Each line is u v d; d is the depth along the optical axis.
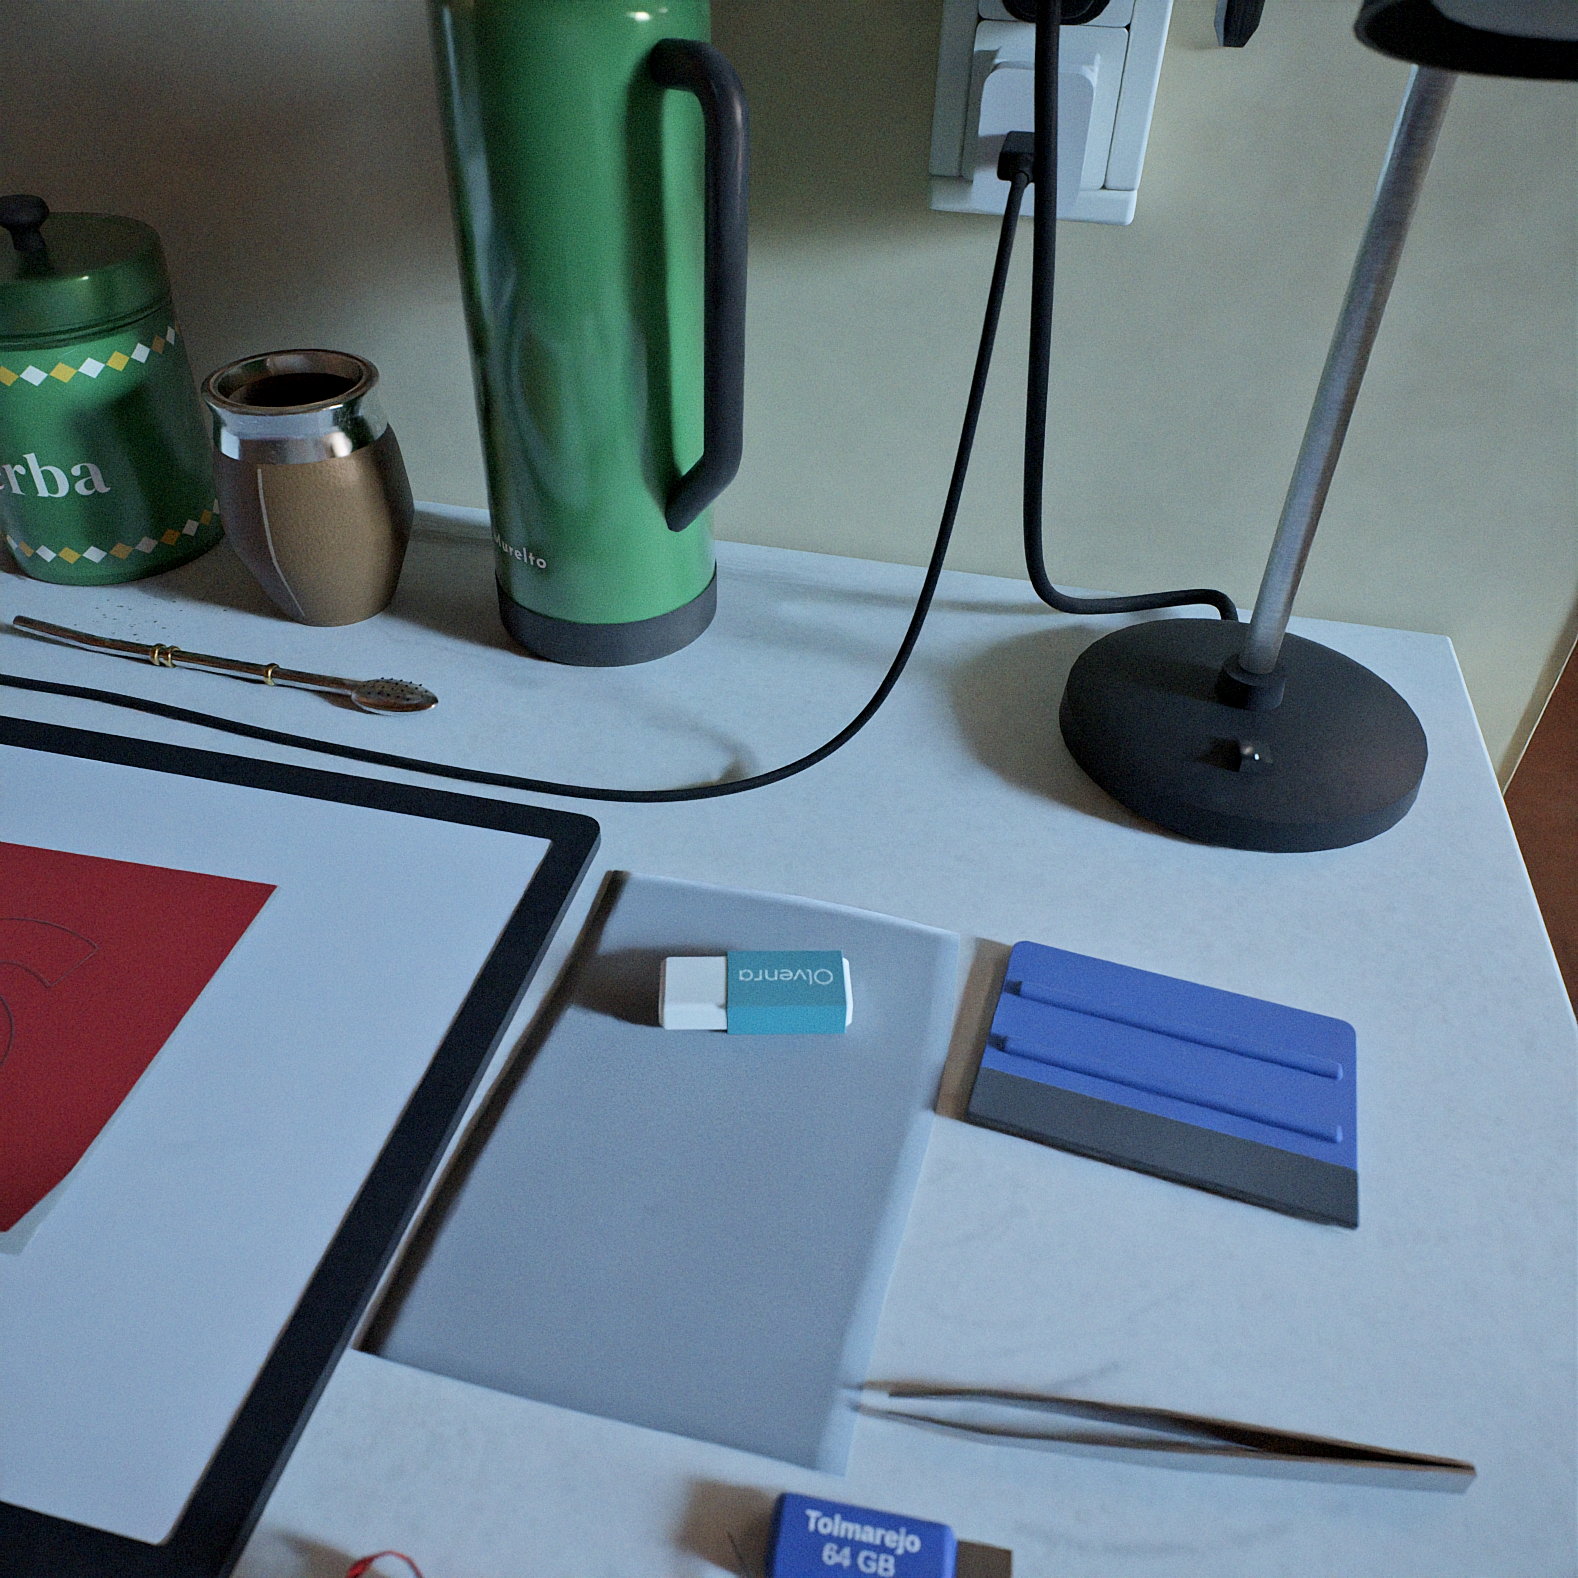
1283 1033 0.374
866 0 0.465
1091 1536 0.272
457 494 0.630
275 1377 0.288
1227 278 0.494
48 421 0.513
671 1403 0.290
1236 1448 0.286
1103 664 0.491
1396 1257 0.324
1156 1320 0.309
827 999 0.368
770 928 0.407
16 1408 0.282
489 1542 0.268
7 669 0.510
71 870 0.411
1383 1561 0.269
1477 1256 0.324
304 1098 0.347
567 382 0.444
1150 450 0.541
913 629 0.441
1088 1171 0.341
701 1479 0.279
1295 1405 0.294
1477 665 0.565
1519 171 0.452
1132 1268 0.320
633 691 0.507
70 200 0.582
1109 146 0.446
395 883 0.412
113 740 0.466
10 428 0.514
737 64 0.487
